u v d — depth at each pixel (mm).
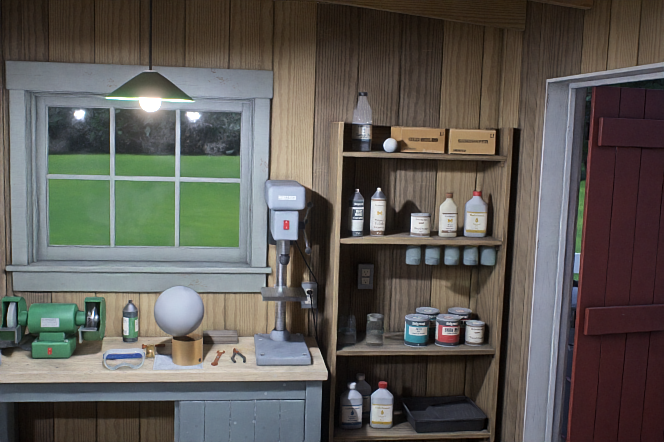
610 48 2422
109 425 3399
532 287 3029
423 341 3270
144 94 2102
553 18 2865
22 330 3051
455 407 3493
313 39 3301
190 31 3232
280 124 3328
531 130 3064
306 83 3320
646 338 3131
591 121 2931
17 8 3132
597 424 3111
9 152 3200
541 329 3033
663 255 3103
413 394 3565
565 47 2754
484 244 3199
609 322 3037
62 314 2998
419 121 3406
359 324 3488
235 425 2982
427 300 3515
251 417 2987
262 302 3418
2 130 3185
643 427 3186
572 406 3062
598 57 2501
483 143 3234
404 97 3384
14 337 2975
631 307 3061
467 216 3288
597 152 2945
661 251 3098
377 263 3463
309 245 3412
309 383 2987
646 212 3051
